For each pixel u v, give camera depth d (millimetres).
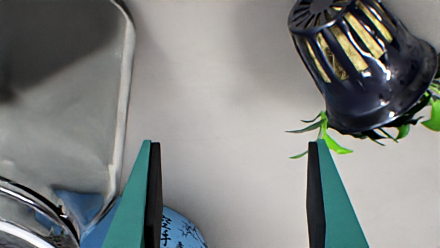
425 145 640
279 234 715
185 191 685
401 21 565
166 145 651
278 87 608
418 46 548
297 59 590
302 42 531
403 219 696
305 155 652
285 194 682
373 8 527
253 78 603
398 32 536
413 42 544
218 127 636
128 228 257
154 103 623
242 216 702
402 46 536
